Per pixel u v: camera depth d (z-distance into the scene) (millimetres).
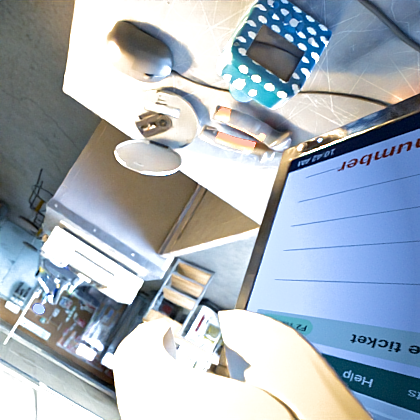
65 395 4498
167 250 1361
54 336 8021
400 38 264
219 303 4408
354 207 258
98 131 1419
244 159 489
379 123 258
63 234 1463
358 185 261
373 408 206
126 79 475
